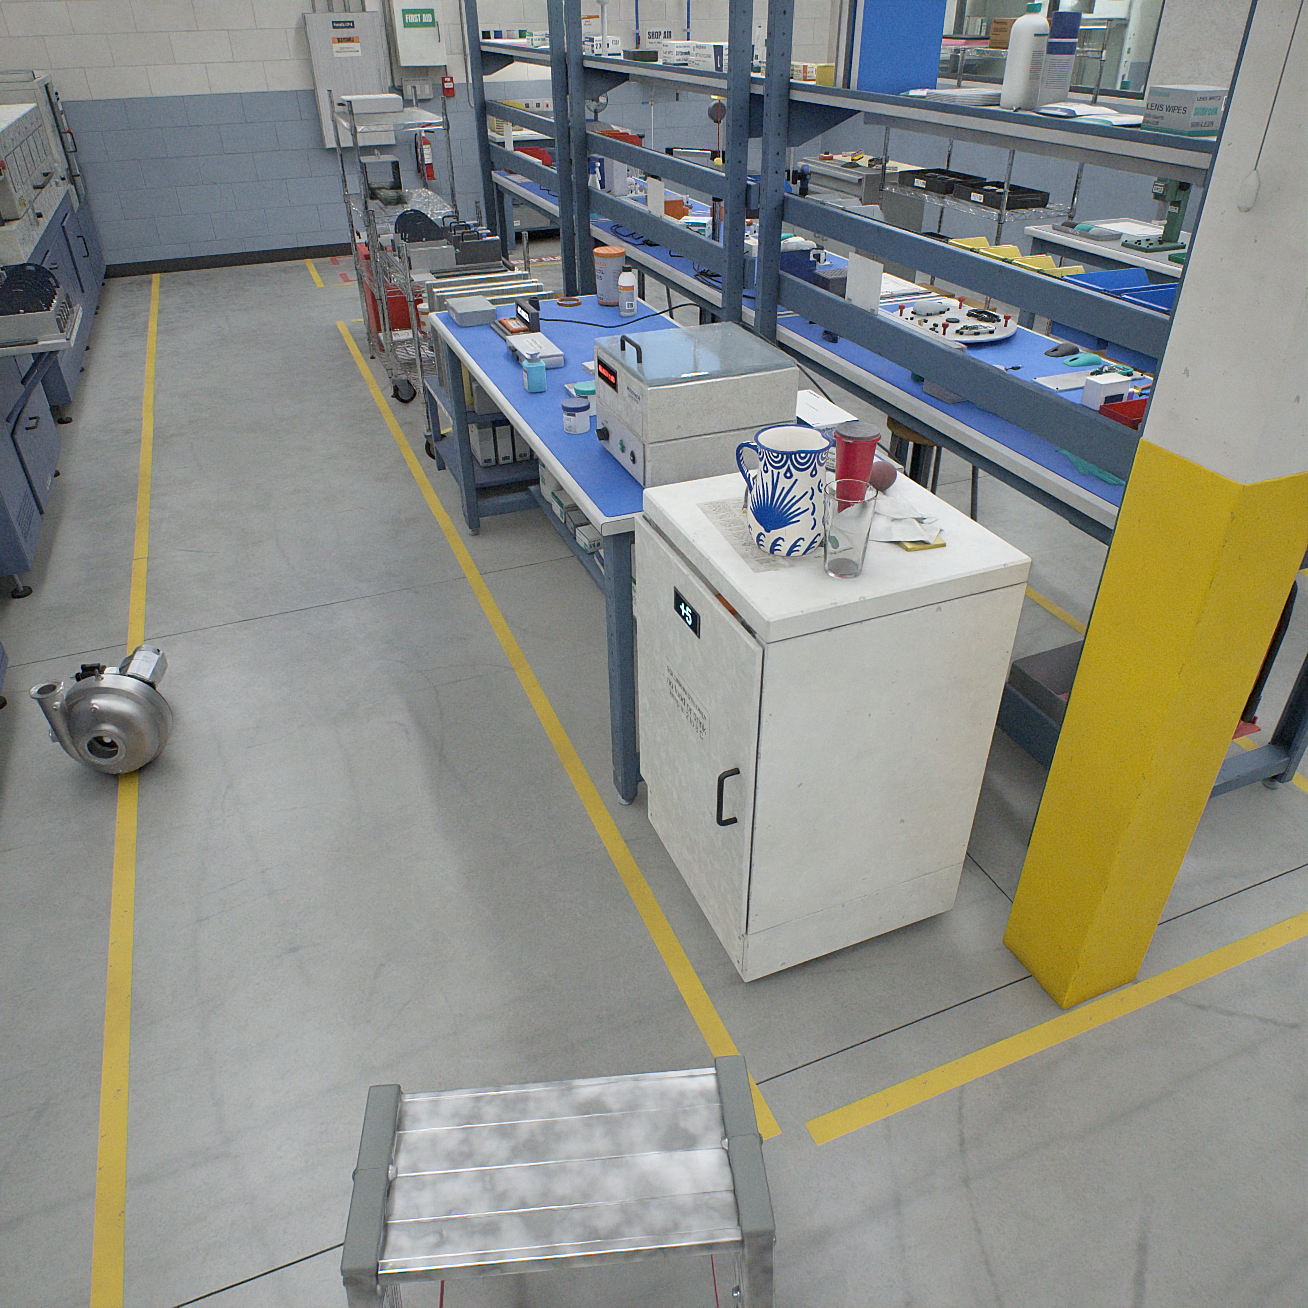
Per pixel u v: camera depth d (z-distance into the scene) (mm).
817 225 2874
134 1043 2036
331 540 3917
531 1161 1057
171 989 2148
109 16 6857
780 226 3051
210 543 3905
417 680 3115
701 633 1830
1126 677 1715
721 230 4572
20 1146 1850
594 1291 1641
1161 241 4237
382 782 2713
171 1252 1692
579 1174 1045
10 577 3689
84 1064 1995
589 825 2568
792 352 3242
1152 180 6083
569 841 2521
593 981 2162
